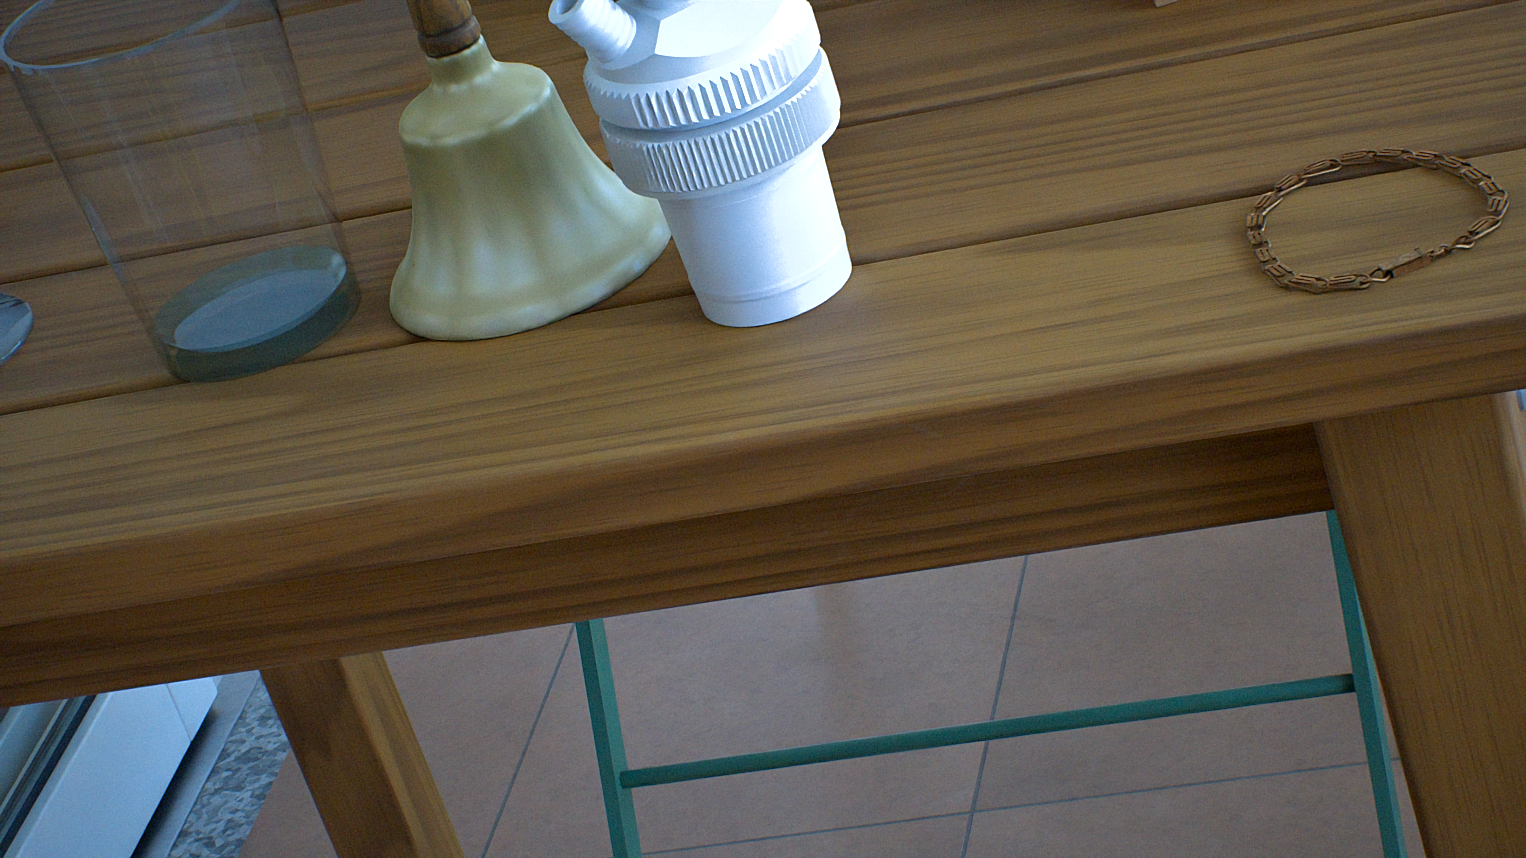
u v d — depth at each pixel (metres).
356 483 0.942
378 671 1.913
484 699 2.301
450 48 0.987
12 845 2.125
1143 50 1.036
